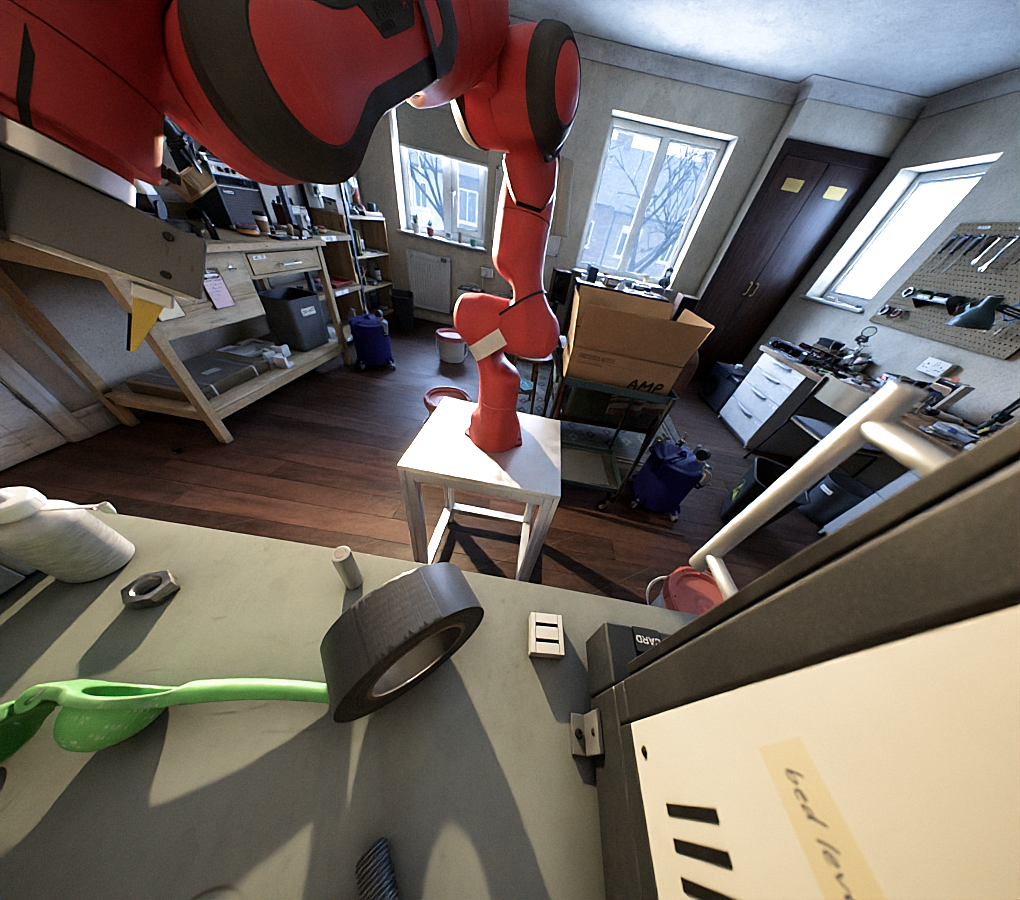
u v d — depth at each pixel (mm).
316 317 2204
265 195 2166
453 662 292
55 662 252
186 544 338
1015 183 1811
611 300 1319
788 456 2643
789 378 2303
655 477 1615
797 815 100
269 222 1868
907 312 2158
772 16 1820
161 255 243
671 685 169
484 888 202
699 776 141
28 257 1100
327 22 204
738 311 3317
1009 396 1668
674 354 1099
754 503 144
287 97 197
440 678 281
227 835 202
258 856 198
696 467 1546
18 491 250
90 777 212
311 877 195
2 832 192
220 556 333
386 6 233
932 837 73
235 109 197
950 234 2026
